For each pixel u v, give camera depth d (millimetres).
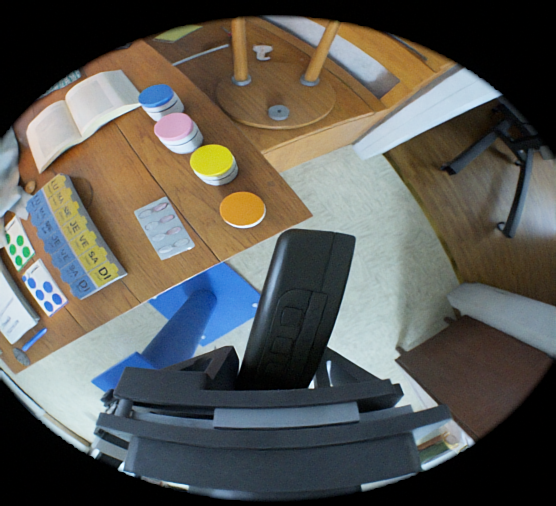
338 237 106
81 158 301
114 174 311
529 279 1231
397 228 1112
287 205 334
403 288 1163
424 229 1120
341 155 1043
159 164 314
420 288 1169
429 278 1164
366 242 1114
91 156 303
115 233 326
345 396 65
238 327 1148
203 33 489
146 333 1131
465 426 486
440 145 1051
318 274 103
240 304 1116
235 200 264
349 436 50
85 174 307
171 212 326
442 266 1158
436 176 1079
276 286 103
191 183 322
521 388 468
